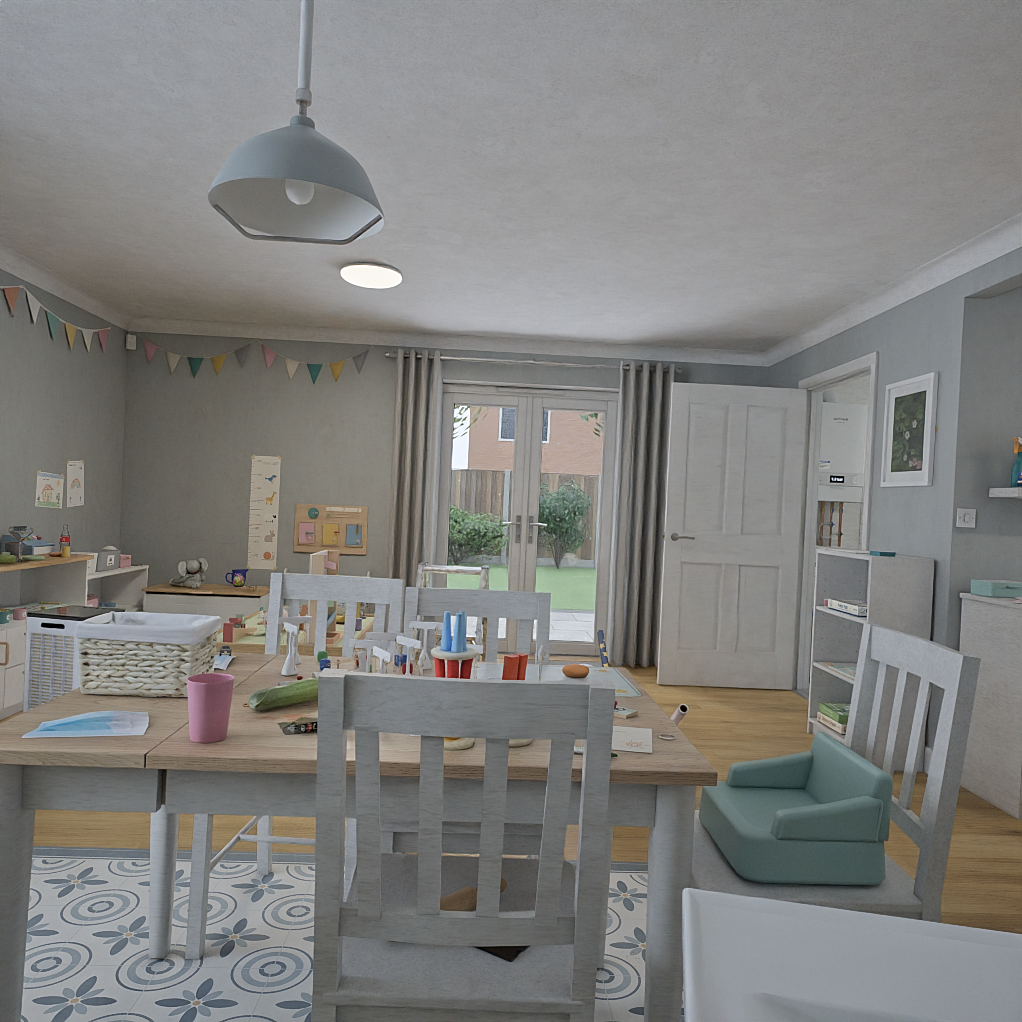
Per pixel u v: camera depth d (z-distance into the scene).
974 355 3.555
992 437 3.564
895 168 2.731
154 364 5.764
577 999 1.121
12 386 4.380
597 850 1.094
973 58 2.068
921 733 1.596
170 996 1.788
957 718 1.453
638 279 4.181
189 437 5.782
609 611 5.745
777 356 5.762
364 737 1.069
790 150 2.634
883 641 1.775
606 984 1.910
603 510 6.114
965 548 3.565
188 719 1.403
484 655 5.136
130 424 5.762
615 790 1.298
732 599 5.230
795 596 5.241
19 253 4.234
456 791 1.287
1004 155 2.599
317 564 3.413
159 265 4.338
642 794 1.300
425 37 2.089
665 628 5.220
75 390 5.054
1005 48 2.019
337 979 1.118
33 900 2.172
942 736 1.475
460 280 4.357
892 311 4.175
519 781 1.291
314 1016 1.113
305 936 2.057
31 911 2.116
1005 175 2.746
